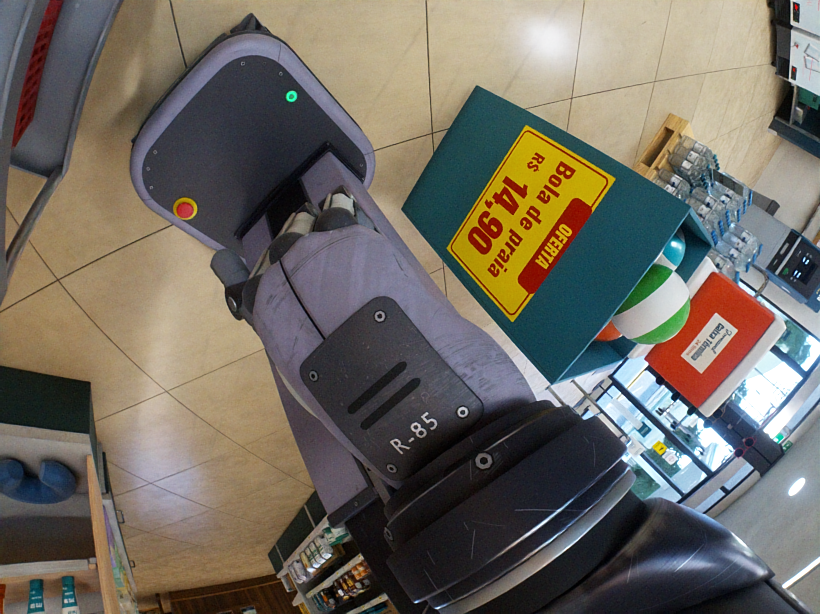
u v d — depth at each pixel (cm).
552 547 5.0
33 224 28.6
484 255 93.8
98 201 57.2
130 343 77.3
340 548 185.7
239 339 104.8
